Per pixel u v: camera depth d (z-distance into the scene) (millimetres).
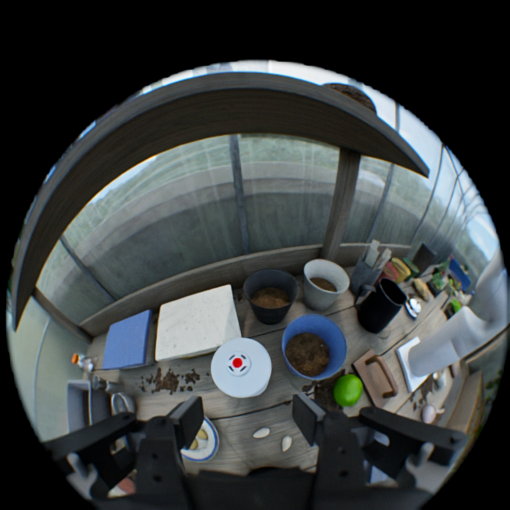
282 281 305
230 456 176
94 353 288
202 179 232
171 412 61
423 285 319
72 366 578
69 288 236
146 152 58
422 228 445
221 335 232
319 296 278
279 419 215
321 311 332
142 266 374
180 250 389
